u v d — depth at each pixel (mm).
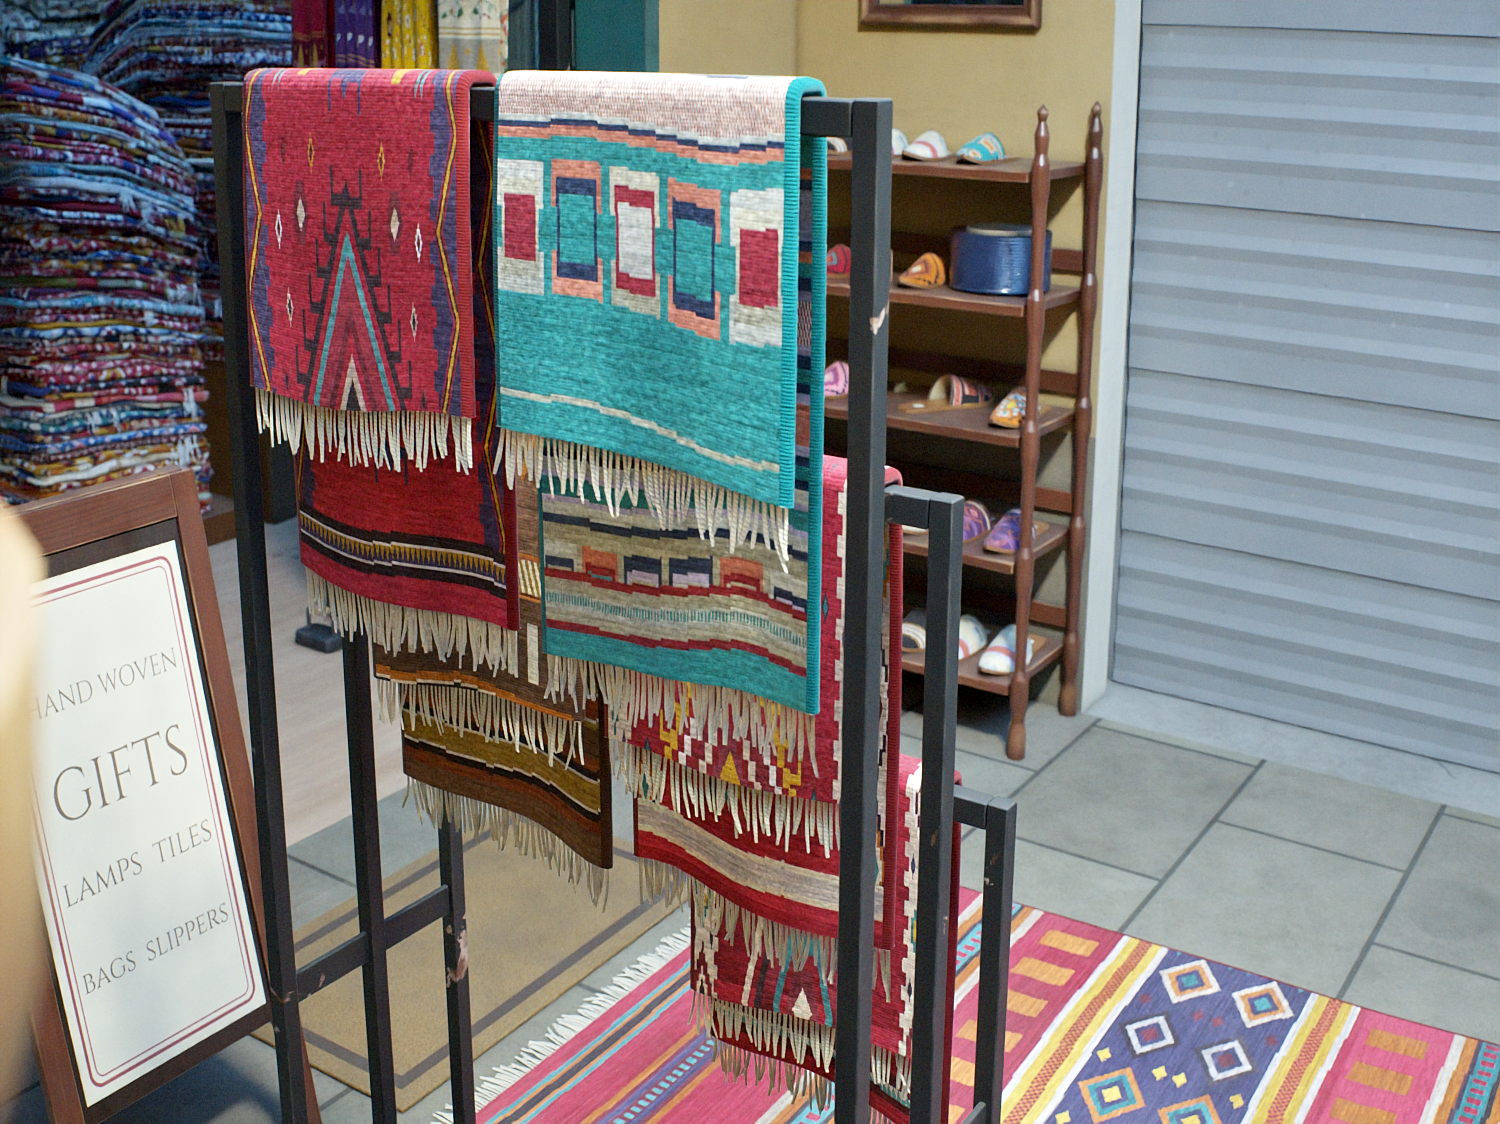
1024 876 3091
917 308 3880
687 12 3556
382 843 3186
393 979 2714
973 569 3927
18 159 4284
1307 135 3474
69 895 2035
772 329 1168
